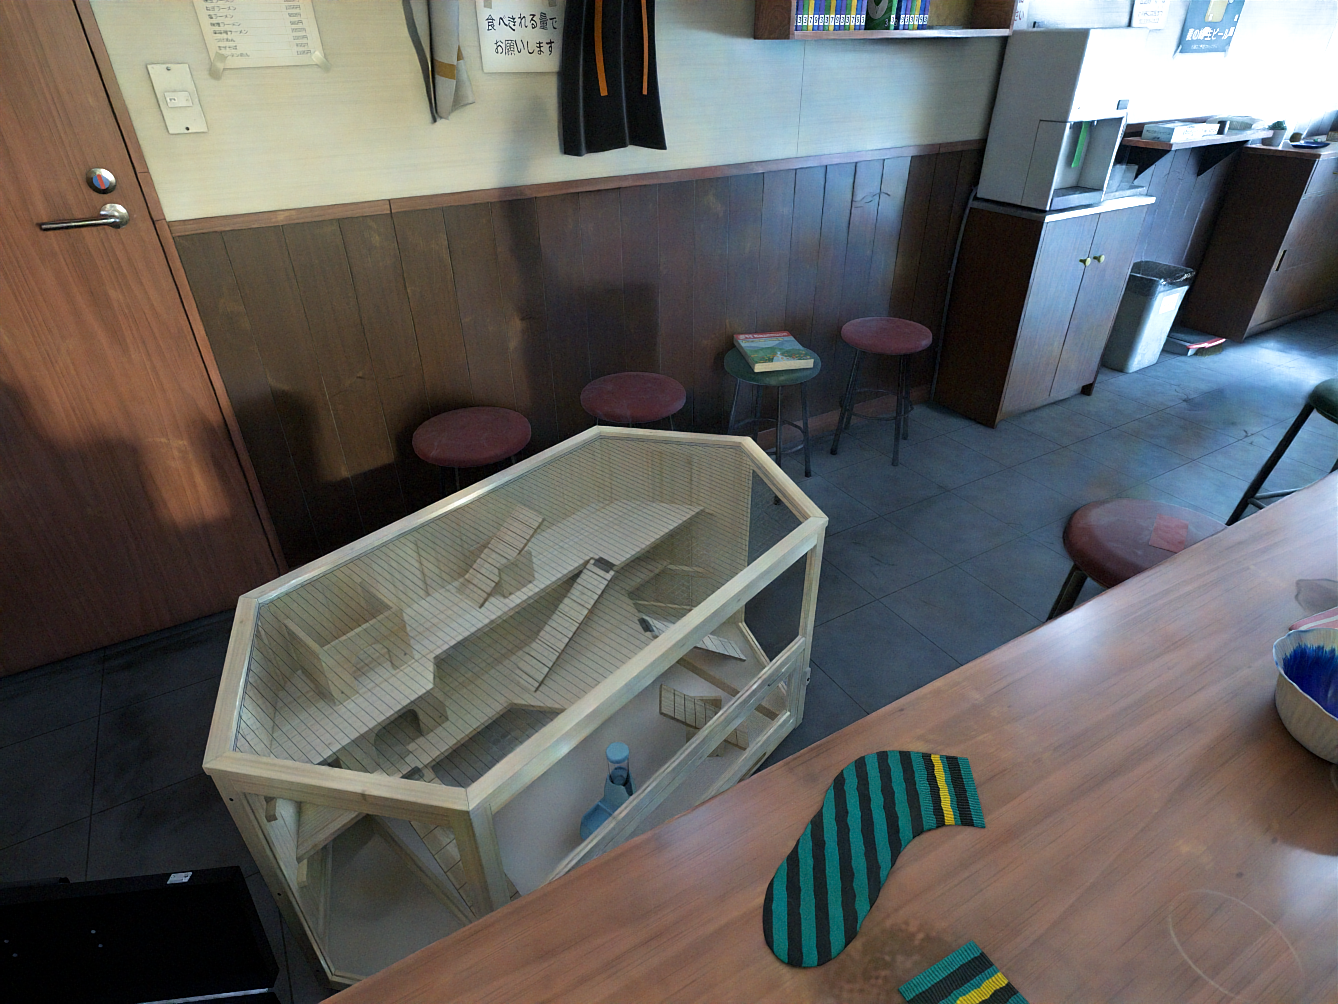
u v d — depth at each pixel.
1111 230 2.677
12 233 1.444
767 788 0.561
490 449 1.832
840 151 2.320
